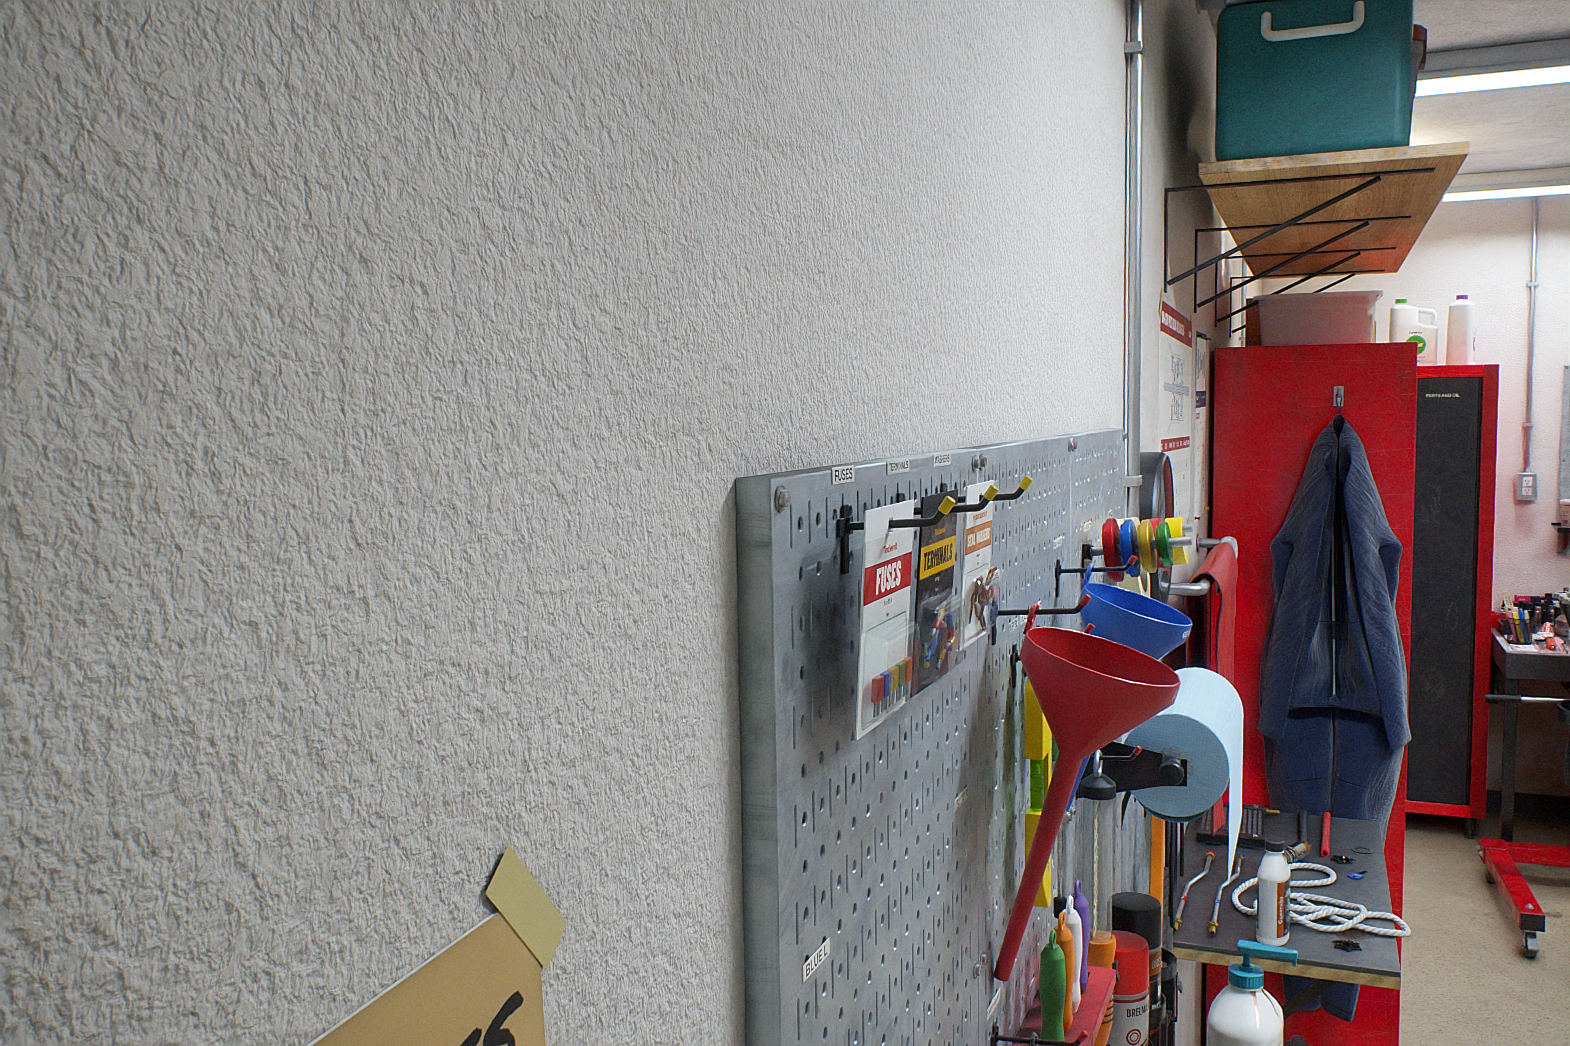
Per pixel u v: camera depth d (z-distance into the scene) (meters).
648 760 0.555
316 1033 0.372
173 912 0.324
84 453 0.299
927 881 0.892
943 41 0.959
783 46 0.677
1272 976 3.352
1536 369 5.638
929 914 0.898
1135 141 1.826
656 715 0.561
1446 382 5.360
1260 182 2.237
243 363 0.342
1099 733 1.002
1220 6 1.944
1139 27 1.813
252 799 0.348
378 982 0.396
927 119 0.924
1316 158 2.103
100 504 0.303
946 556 0.824
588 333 0.503
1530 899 4.418
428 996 0.417
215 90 0.332
